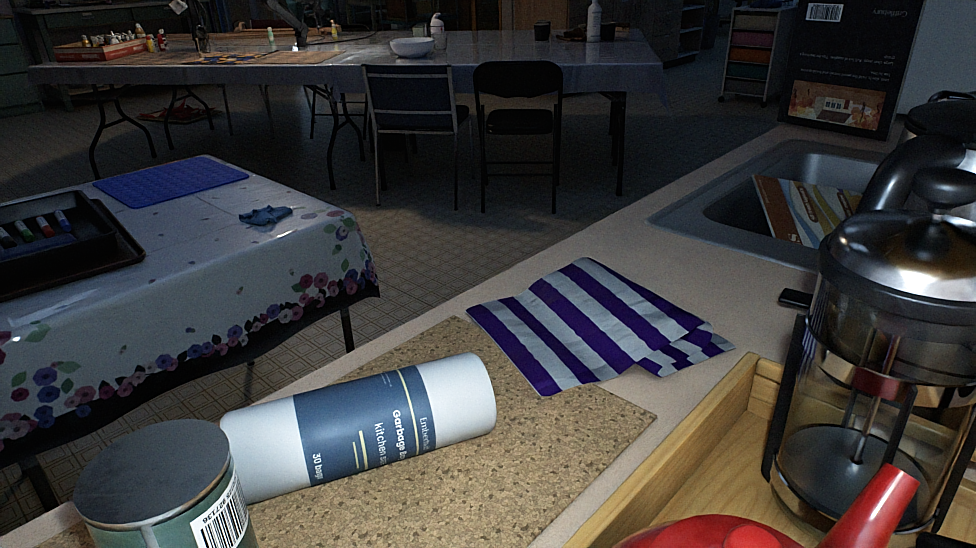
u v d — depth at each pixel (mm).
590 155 4220
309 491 449
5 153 4647
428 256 2885
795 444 419
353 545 407
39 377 1031
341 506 436
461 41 4028
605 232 851
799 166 1154
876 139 1209
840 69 1221
